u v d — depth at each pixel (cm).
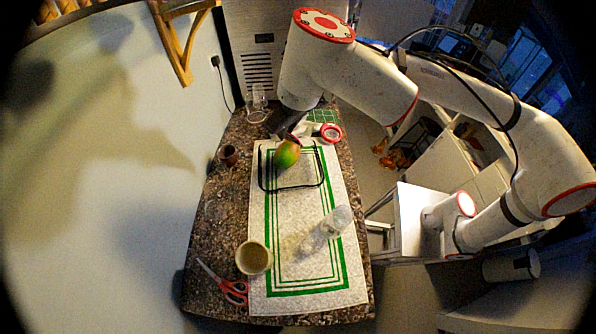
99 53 11.0
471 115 19.5
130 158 23.0
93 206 14.8
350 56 14.5
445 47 91.4
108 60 13.1
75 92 9.4
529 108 11.9
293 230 46.8
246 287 36.7
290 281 39.2
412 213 62.2
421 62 18.3
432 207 56.9
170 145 35.5
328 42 12.8
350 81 16.1
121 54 15.2
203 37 39.4
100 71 12.5
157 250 29.6
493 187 58.6
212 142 59.5
